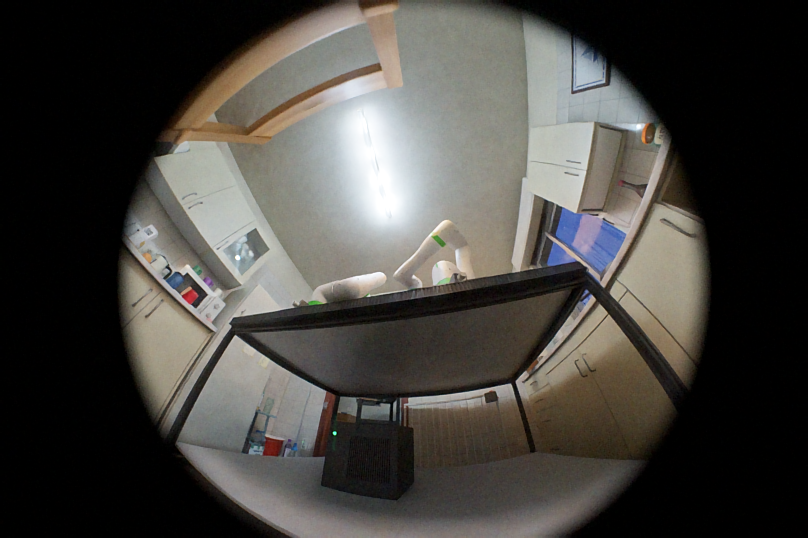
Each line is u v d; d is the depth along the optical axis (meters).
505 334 0.721
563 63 0.524
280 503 0.218
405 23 0.637
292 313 0.586
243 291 1.191
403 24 0.643
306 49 0.697
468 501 0.335
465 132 1.348
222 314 0.978
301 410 1.520
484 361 0.929
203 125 0.113
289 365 1.010
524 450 0.944
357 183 1.693
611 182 0.642
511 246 2.267
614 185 0.645
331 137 1.332
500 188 1.731
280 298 2.036
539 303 0.580
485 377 1.168
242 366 0.907
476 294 0.506
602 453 0.395
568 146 0.682
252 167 1.379
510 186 1.705
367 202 1.851
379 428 0.604
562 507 0.169
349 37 0.689
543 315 0.638
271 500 0.215
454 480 0.576
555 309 0.614
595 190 0.703
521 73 0.876
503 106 1.131
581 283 0.468
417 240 2.213
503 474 0.534
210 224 0.923
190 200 0.723
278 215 1.844
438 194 1.810
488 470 0.655
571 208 0.841
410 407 1.461
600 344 0.541
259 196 1.633
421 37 0.731
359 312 0.554
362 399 1.992
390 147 1.457
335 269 2.495
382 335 0.688
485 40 0.709
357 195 1.786
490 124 1.271
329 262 2.403
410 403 1.451
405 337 0.700
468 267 0.938
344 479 0.442
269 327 0.610
